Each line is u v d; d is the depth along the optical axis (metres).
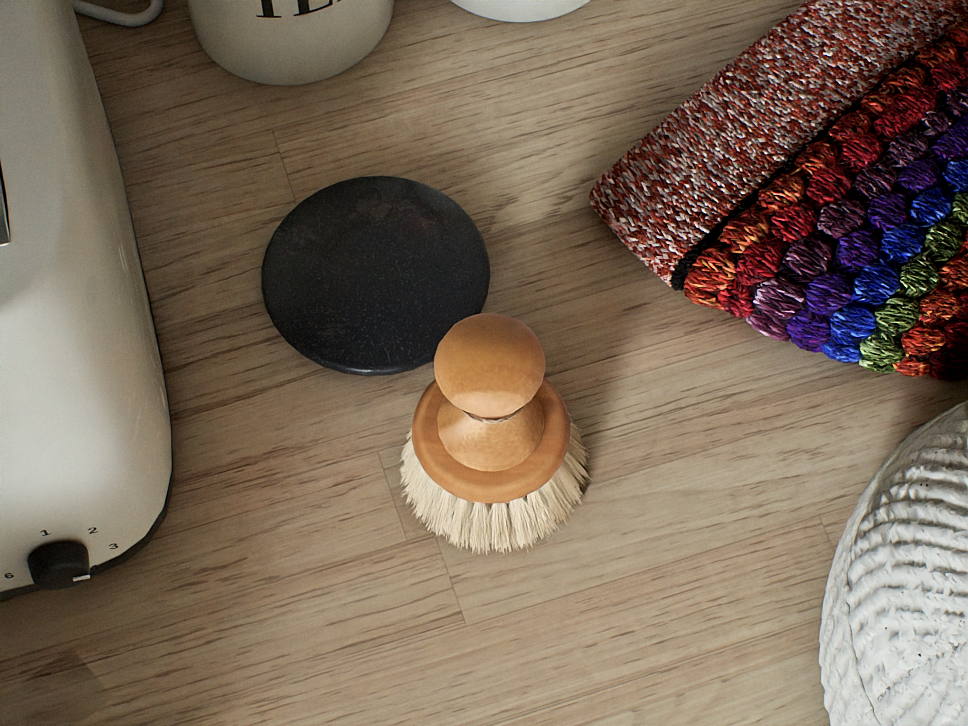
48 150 0.689
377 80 0.931
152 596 0.817
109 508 0.775
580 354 0.864
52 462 0.727
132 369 0.747
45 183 0.683
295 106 0.925
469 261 0.876
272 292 0.871
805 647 0.802
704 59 0.933
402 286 0.869
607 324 0.870
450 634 0.808
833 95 0.891
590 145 0.912
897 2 0.918
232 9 0.884
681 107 0.897
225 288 0.882
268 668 0.803
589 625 0.808
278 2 0.873
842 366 0.859
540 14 0.938
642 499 0.833
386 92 0.928
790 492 0.833
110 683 0.800
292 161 0.912
